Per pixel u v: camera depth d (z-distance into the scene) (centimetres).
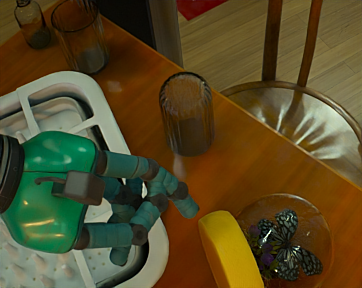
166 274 59.9
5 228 54.9
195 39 174.1
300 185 66.6
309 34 98.3
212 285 59.6
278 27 100.8
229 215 52.6
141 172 42.1
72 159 37.2
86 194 31.5
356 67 172.4
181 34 174.9
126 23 105.6
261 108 106.7
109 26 77.9
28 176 34.8
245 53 172.3
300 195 66.0
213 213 53.5
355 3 187.5
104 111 61.1
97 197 33.0
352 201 66.0
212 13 180.5
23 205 34.7
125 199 44.9
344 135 104.7
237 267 48.6
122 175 41.1
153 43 112.0
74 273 54.6
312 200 65.7
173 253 61.2
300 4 185.2
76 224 36.9
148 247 56.8
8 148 34.4
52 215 35.8
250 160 67.9
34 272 54.7
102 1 99.3
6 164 33.7
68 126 64.1
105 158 39.7
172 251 61.3
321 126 105.4
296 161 68.3
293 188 66.4
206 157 67.8
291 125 105.1
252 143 69.2
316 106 107.7
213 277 60.1
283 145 69.3
